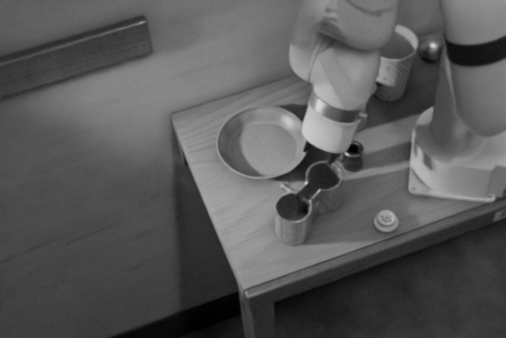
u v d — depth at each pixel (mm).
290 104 1470
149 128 1482
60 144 1434
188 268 1846
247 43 1416
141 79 1391
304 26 1130
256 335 1402
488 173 1279
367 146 1407
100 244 1674
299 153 1394
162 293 1883
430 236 1310
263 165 1389
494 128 1100
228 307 2017
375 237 1302
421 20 1527
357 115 1205
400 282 2095
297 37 1152
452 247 2146
